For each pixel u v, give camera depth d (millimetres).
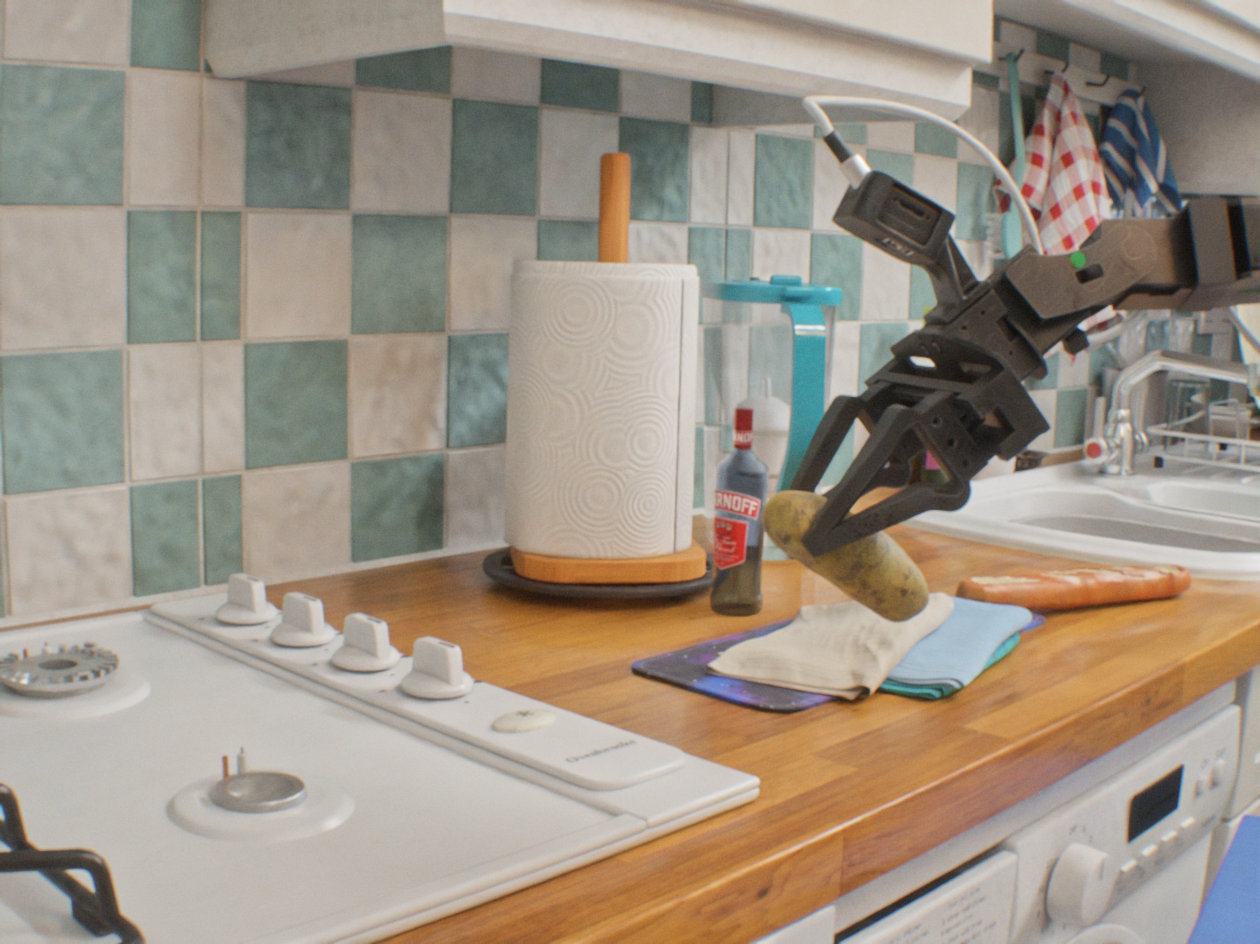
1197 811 1109
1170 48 1984
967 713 874
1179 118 2132
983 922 856
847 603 1049
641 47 987
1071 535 1360
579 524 1121
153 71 1034
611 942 584
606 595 1102
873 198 659
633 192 1406
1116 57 2119
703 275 1494
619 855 658
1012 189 723
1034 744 833
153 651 926
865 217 659
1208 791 1119
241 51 1025
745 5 1032
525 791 710
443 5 860
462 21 875
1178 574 1175
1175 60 2095
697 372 1506
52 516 1023
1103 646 1030
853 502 658
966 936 843
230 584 981
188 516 1106
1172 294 690
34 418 1003
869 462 649
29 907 550
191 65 1053
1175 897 1145
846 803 726
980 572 1274
